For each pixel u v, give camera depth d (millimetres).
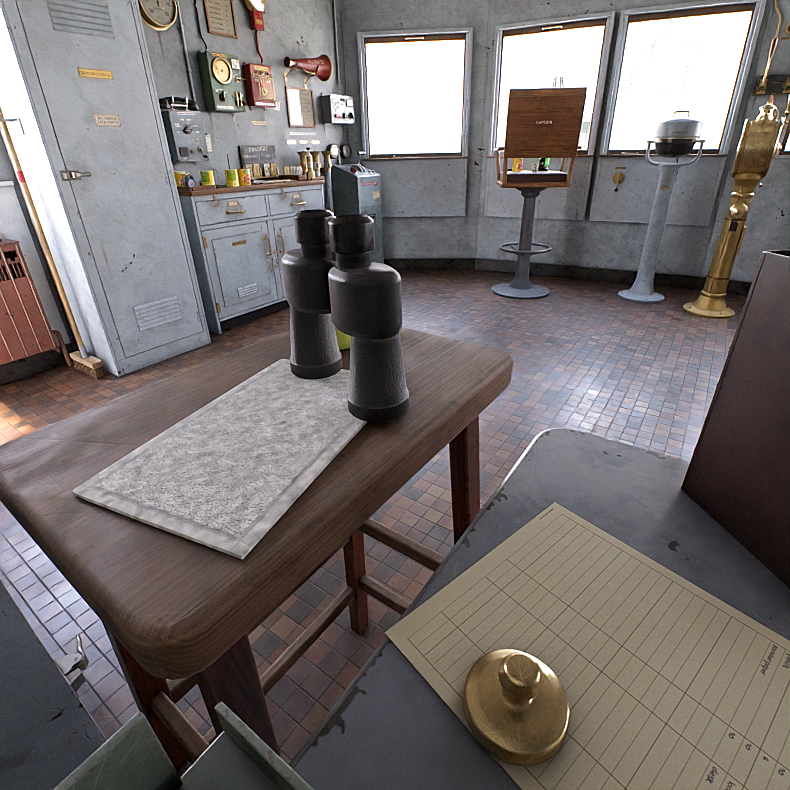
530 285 3735
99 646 1089
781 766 246
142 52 2157
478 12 3606
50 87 1904
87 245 2185
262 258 3157
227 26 2936
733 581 358
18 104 1927
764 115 2649
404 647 317
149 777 156
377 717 278
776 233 3338
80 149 2056
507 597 351
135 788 152
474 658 309
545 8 3427
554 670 300
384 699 287
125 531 315
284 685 1003
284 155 3582
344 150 4052
